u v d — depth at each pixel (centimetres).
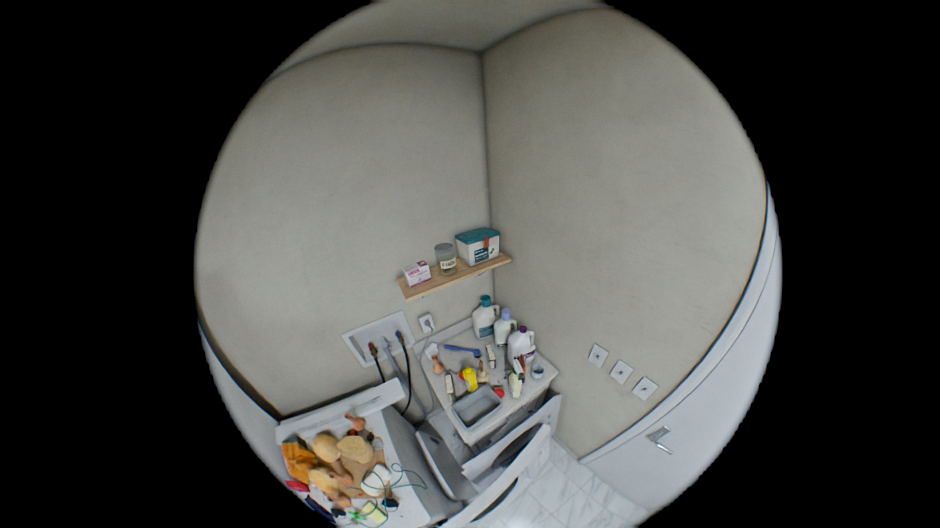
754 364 18.2
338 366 86.4
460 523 44.6
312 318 70.9
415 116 65.0
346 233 69.1
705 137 22.6
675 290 42.5
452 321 122.9
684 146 28.5
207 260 27.7
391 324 107.5
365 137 58.4
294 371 70.4
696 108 20.3
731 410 22.6
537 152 66.7
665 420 49.0
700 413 35.4
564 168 60.5
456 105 71.5
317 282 68.0
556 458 116.4
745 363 22.1
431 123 69.9
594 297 68.3
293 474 29.1
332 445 52.5
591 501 77.5
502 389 93.1
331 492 34.4
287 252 56.3
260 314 53.7
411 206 81.0
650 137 34.8
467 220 100.5
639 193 43.7
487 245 93.9
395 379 89.5
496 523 73.7
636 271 51.8
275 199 46.6
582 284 71.3
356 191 65.3
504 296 123.7
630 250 51.6
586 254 65.7
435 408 153.2
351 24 19.4
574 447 110.3
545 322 97.7
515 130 70.3
